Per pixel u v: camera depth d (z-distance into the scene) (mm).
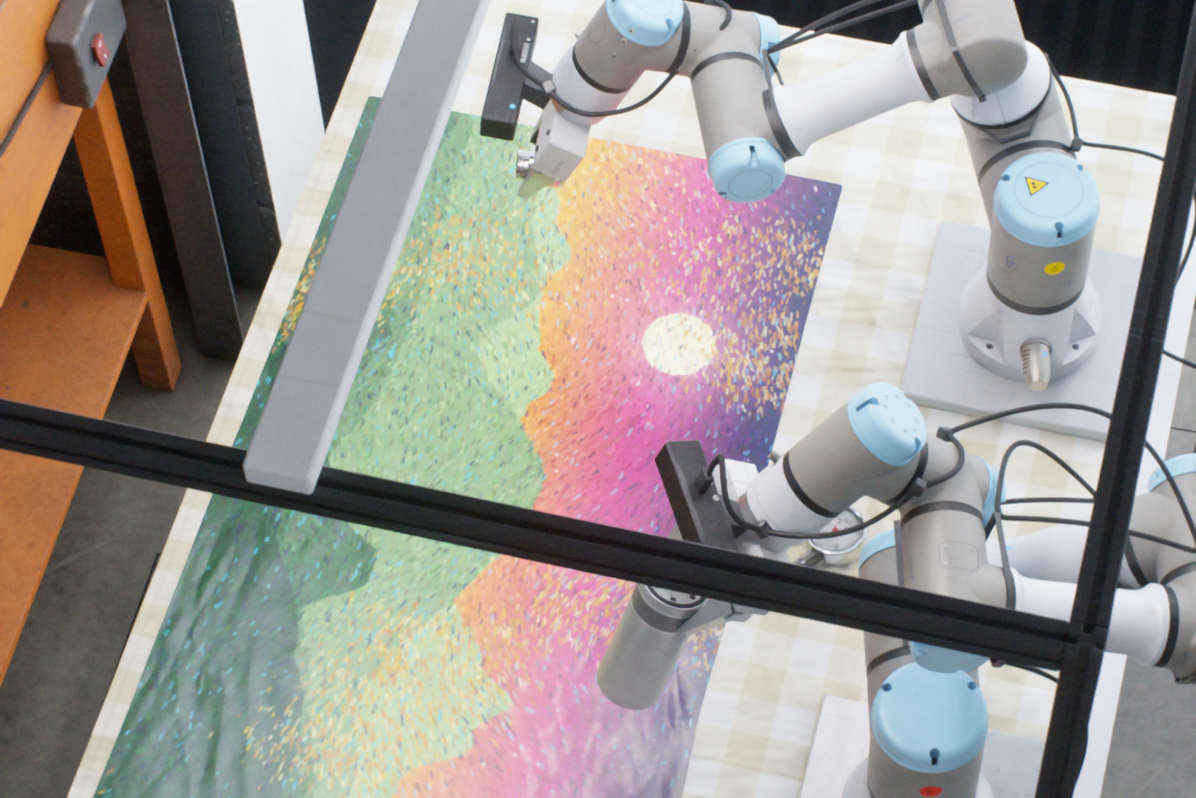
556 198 2962
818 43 3059
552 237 2937
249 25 3540
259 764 2641
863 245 2924
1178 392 3811
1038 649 1530
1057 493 2769
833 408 2824
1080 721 1579
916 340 2844
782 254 2919
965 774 2423
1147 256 1658
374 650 2699
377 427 2825
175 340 3893
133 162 3770
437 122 1700
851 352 2857
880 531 2752
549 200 2961
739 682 2673
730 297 2894
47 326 3648
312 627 2713
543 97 2691
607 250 2927
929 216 2940
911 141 2990
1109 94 3015
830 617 1557
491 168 2984
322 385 1607
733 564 1562
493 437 2816
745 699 2664
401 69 1721
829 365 2850
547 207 2957
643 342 2869
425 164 1688
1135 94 3014
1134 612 2328
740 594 1565
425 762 2638
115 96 3665
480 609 2718
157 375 3825
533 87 2681
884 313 2880
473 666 2687
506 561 2744
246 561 2751
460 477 2793
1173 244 1661
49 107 3198
